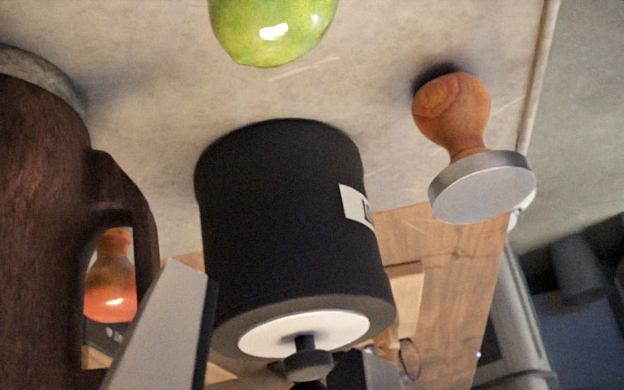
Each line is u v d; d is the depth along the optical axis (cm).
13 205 27.9
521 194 36.9
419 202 53.7
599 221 294.4
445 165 49.1
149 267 29.8
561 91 202.0
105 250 45.3
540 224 287.2
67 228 30.1
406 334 79.5
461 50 38.0
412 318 74.4
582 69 193.7
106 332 60.3
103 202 31.4
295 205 38.2
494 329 202.0
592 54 188.1
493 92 42.0
